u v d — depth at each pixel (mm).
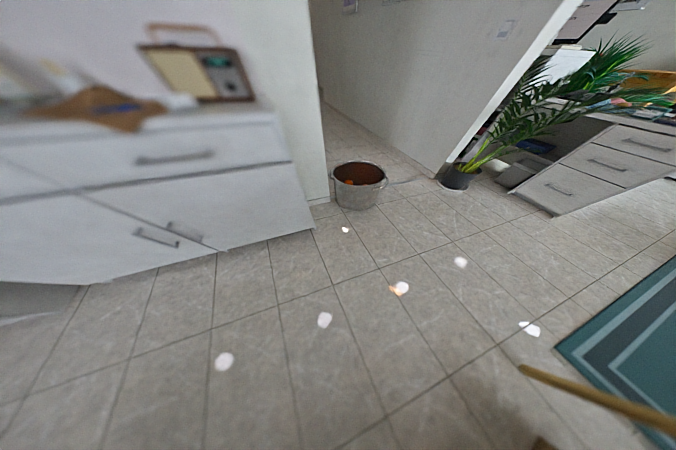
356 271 933
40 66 391
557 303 851
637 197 1537
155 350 668
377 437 538
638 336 758
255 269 920
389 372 647
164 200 522
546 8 703
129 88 466
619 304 854
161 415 554
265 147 500
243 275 894
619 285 931
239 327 732
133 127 341
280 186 642
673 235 1215
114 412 555
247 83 452
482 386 629
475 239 1123
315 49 4008
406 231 1151
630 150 901
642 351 719
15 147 325
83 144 355
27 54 373
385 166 1773
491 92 972
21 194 394
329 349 690
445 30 1061
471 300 846
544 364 681
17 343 668
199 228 693
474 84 1031
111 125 335
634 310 836
